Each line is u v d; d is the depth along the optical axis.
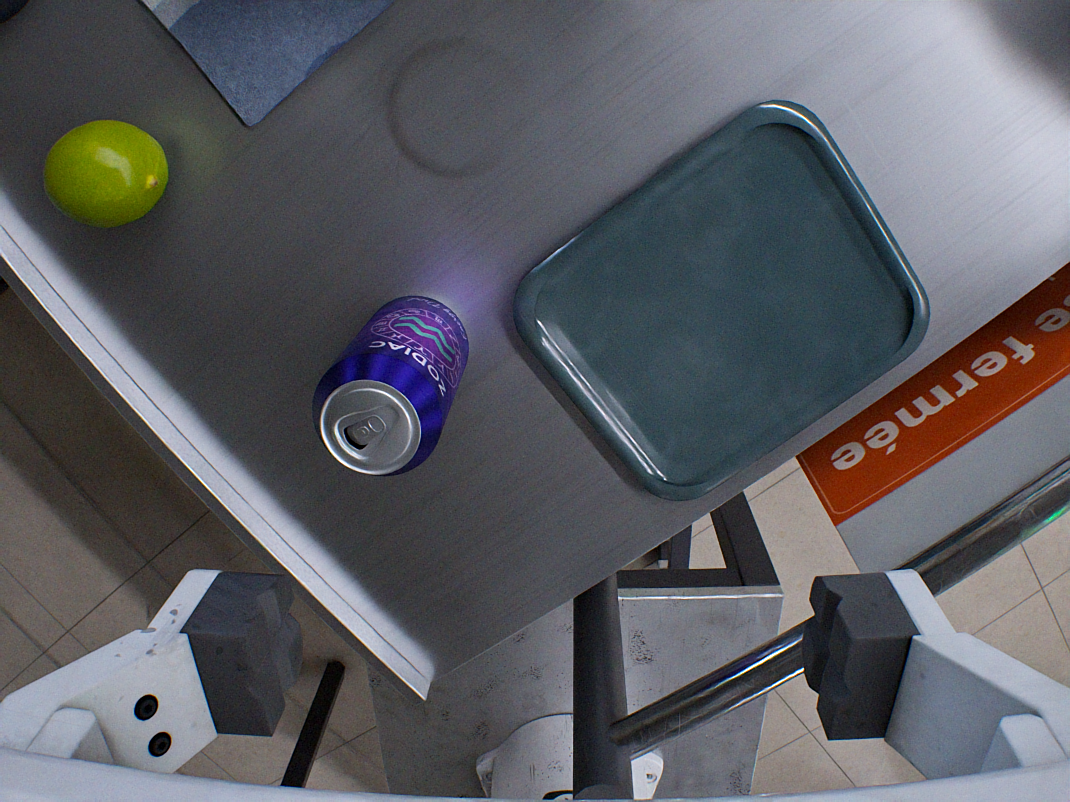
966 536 0.385
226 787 0.063
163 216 0.432
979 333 0.536
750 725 0.745
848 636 0.094
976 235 0.418
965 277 0.427
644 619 0.700
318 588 0.510
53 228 0.435
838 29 0.381
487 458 0.481
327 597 0.512
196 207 0.429
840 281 0.428
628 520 0.493
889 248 0.412
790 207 0.414
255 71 0.398
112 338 0.461
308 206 0.428
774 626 0.699
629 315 0.441
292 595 0.114
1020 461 0.411
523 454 0.479
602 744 0.435
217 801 0.061
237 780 1.796
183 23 0.388
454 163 0.417
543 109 0.405
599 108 0.403
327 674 1.577
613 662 0.506
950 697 0.087
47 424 1.450
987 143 0.398
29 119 0.410
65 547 1.559
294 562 0.505
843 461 0.528
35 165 0.421
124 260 0.442
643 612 0.697
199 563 1.553
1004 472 0.413
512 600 0.519
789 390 0.453
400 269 0.440
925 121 0.396
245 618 0.100
